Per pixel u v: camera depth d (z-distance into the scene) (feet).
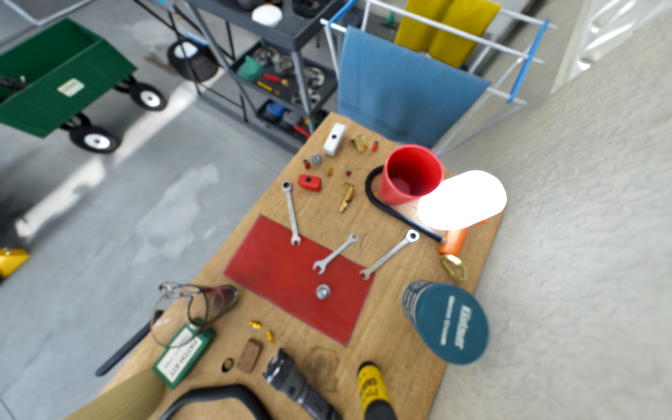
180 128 4.968
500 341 0.731
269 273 0.999
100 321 3.530
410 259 1.025
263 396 0.842
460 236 0.958
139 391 0.770
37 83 3.325
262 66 3.387
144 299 3.643
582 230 0.691
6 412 3.114
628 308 0.491
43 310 3.601
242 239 1.071
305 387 0.789
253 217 1.112
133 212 4.223
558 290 0.653
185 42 5.141
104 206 4.277
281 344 0.905
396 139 2.220
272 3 2.219
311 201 1.141
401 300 0.940
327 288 0.960
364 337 0.910
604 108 0.901
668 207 0.529
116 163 4.642
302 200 1.143
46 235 4.075
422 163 0.951
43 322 3.535
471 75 1.323
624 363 0.450
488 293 0.903
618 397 0.431
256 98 5.277
